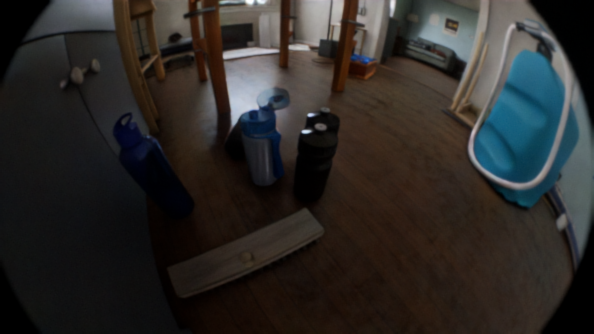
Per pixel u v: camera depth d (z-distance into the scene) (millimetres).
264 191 450
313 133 311
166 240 340
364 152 570
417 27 3171
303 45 2277
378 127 689
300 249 351
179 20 1629
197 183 459
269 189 455
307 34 2419
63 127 103
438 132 721
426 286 274
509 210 389
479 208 409
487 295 208
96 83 185
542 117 175
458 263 298
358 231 379
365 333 222
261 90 910
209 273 249
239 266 263
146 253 229
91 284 81
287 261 332
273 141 343
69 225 89
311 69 1281
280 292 288
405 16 3056
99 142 195
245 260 287
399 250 342
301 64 1403
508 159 390
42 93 51
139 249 214
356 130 660
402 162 545
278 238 301
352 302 271
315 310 263
